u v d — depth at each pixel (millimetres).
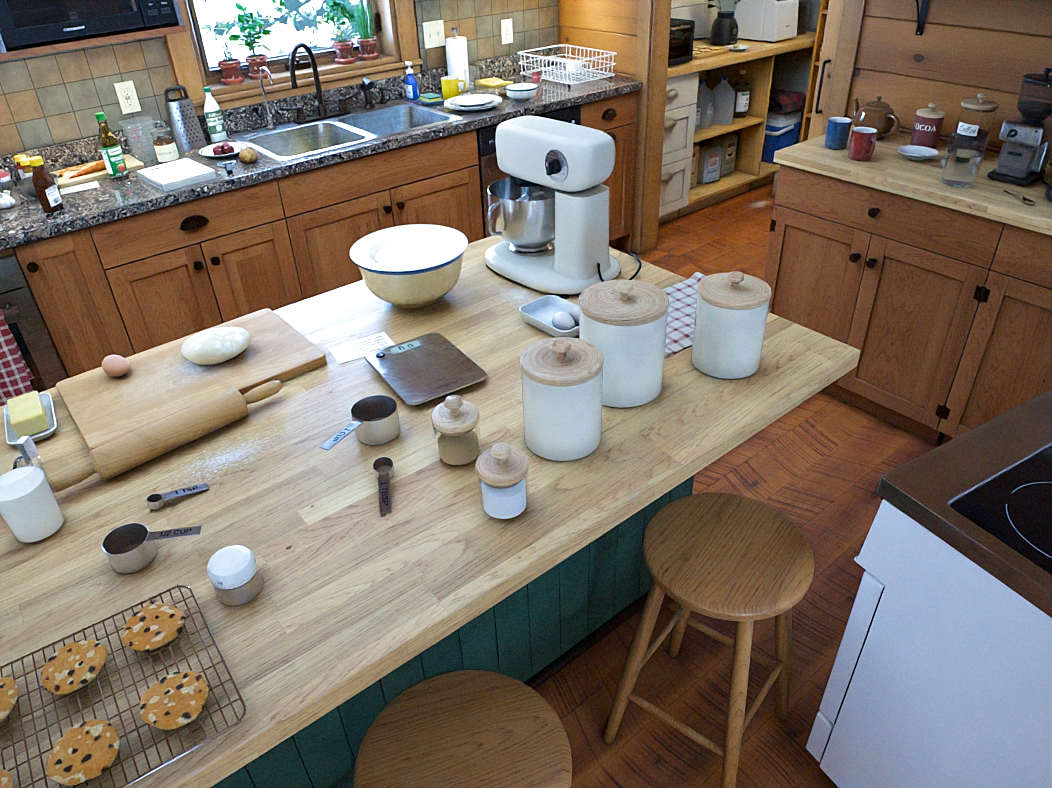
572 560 1763
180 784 795
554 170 1595
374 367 1461
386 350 1514
